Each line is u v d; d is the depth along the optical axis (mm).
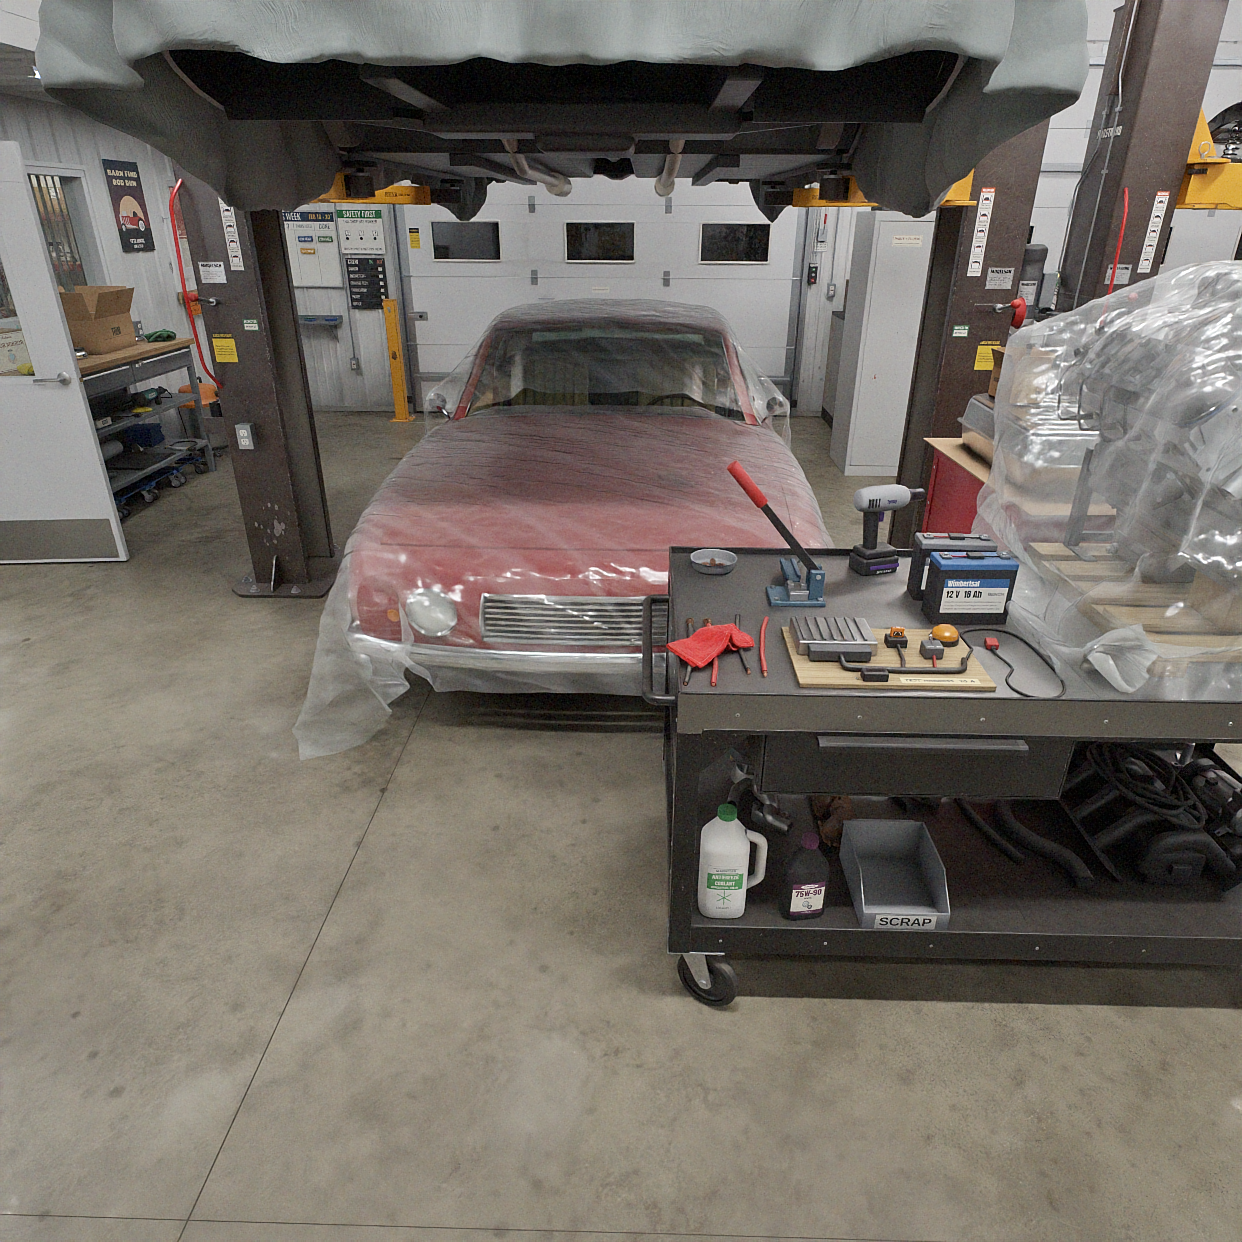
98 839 2596
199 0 1600
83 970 2146
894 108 2086
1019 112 1879
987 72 1712
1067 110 7024
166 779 2874
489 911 2337
